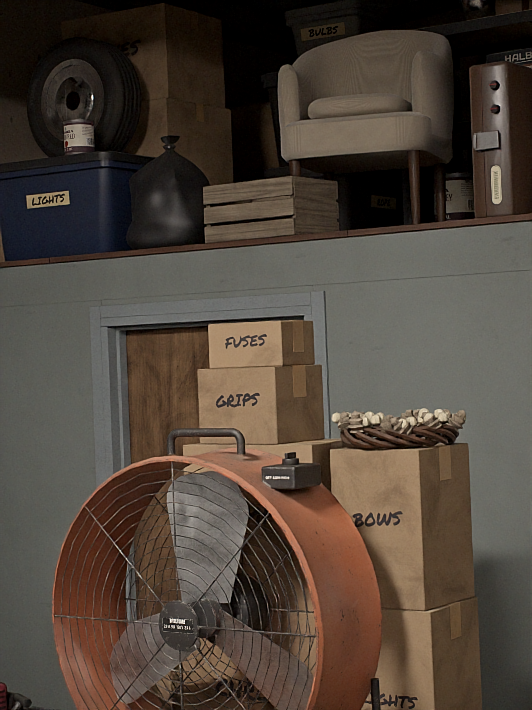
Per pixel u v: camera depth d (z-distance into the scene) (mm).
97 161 5564
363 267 4764
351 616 3057
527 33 6076
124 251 5276
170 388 5282
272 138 6895
